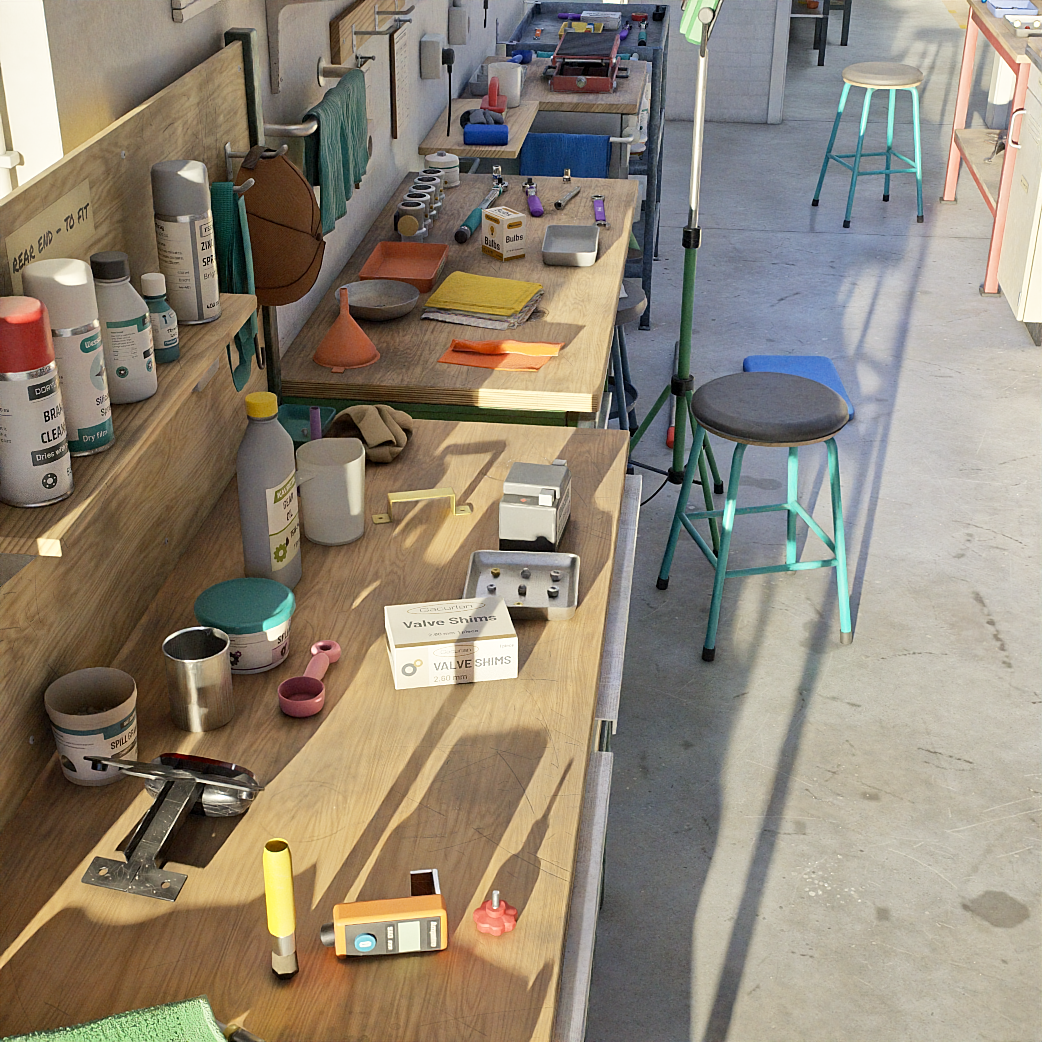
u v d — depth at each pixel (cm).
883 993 245.6
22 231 139.3
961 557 371.9
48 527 127.5
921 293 540.2
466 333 253.3
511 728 158.6
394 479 209.7
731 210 628.7
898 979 248.3
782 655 332.7
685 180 668.3
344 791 149.2
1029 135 491.7
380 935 128.2
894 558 371.2
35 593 146.7
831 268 564.0
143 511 174.9
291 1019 123.4
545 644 172.9
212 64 190.4
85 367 136.1
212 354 163.0
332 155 233.9
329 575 186.3
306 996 125.6
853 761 299.3
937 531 383.6
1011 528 385.2
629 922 259.2
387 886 137.2
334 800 148.0
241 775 144.8
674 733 307.0
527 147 403.1
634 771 295.9
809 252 580.5
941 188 658.4
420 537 195.0
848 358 485.7
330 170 233.9
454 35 384.3
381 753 154.6
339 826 144.5
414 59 341.7
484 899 135.8
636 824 281.9
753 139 732.3
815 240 593.6
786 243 590.2
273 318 220.6
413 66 341.0
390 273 279.0
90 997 125.4
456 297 263.6
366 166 259.4
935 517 390.2
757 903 263.6
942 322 514.7
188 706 156.2
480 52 442.0
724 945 254.6
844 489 403.9
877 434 434.8
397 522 198.6
